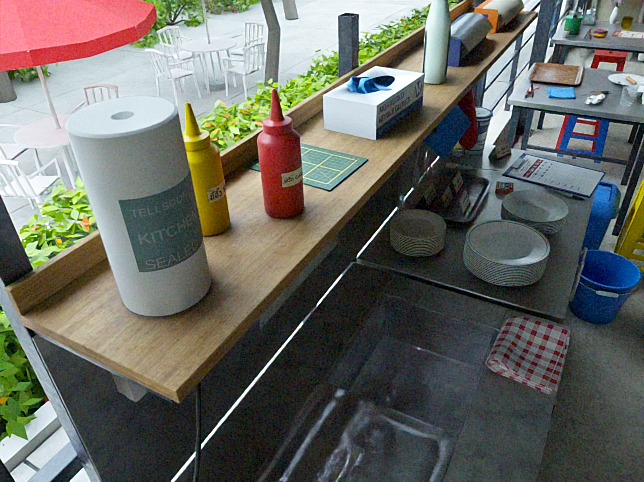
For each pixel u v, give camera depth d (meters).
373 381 1.397
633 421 2.079
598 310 2.470
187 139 0.683
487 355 1.259
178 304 0.611
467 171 2.048
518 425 1.096
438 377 1.401
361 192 0.844
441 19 1.191
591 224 2.678
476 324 1.348
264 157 0.735
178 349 0.571
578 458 1.956
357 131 1.025
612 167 3.864
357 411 1.125
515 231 1.551
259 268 0.686
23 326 0.648
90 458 0.806
